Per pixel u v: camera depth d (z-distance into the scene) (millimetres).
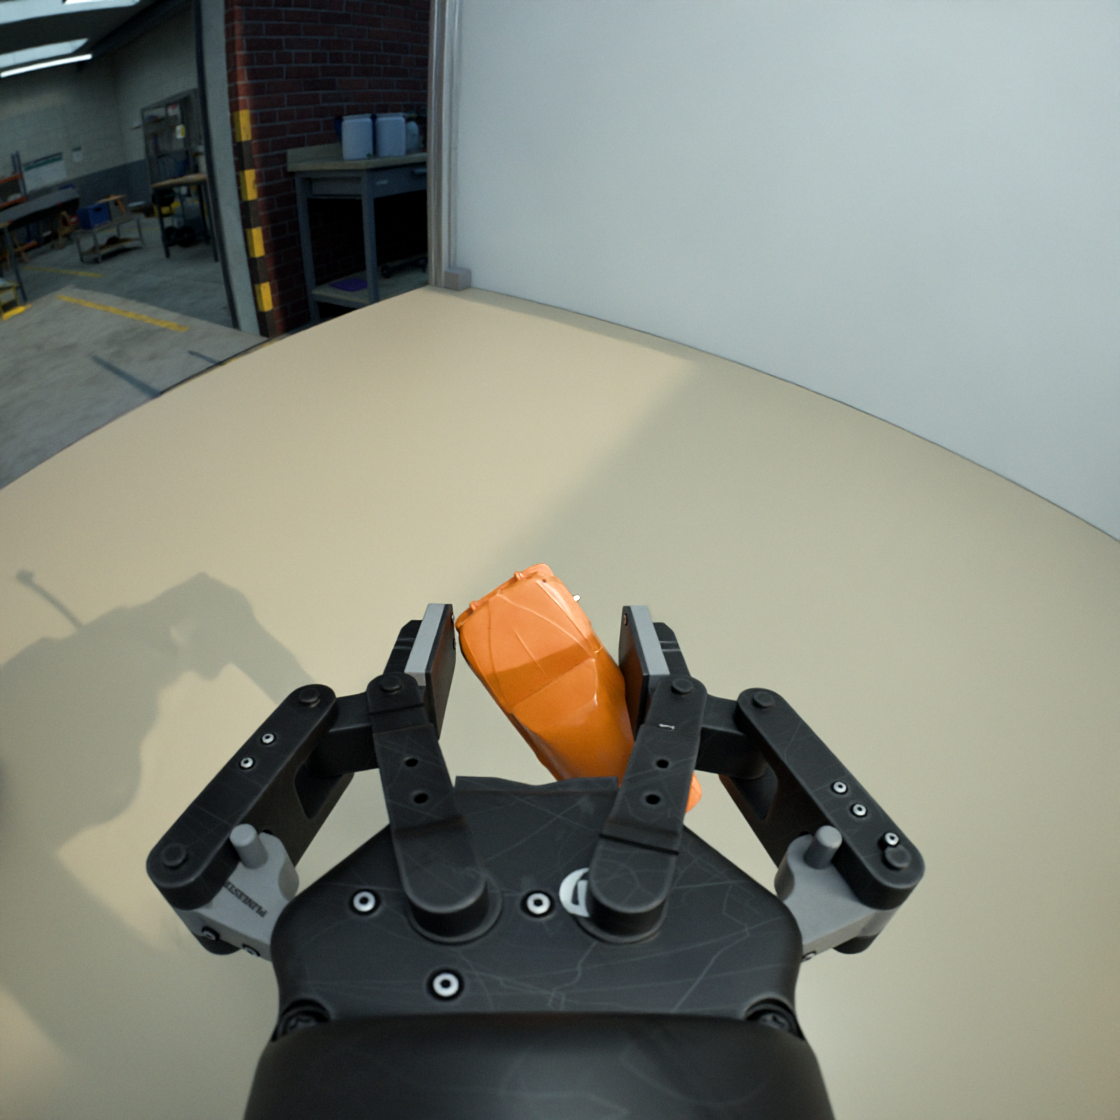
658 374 744
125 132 7080
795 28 472
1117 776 313
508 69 688
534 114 722
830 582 463
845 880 82
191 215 4562
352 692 347
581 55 626
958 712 365
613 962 66
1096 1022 177
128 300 3307
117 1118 132
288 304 2614
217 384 656
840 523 529
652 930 70
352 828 281
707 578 454
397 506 490
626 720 151
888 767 330
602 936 69
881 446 667
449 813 83
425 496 503
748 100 566
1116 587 501
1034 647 419
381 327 813
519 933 70
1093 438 547
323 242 2608
